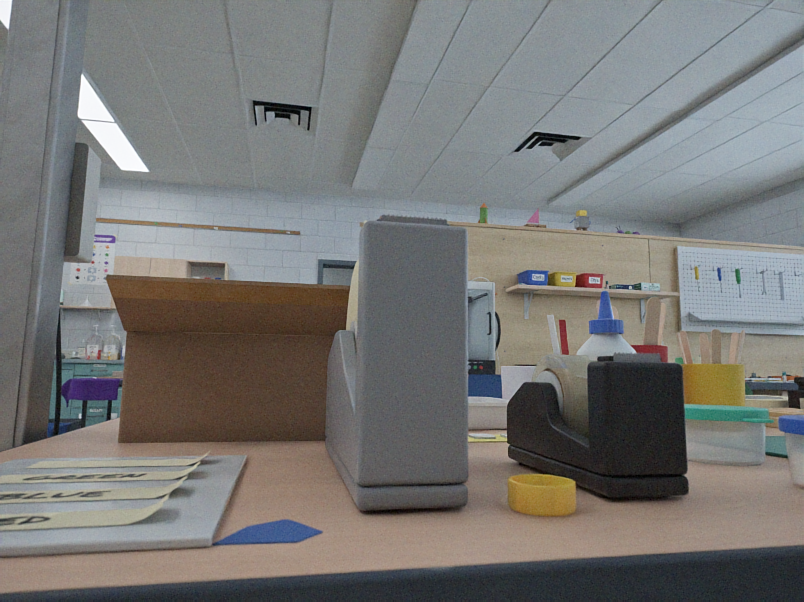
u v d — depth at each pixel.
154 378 0.467
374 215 6.837
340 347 0.336
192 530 0.198
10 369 0.484
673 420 0.278
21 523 0.202
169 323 0.463
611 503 0.267
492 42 3.592
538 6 3.234
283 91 4.262
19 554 0.179
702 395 0.636
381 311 0.248
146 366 0.467
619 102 4.358
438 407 0.248
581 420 0.341
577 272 3.145
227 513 0.238
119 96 4.379
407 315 0.250
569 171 5.854
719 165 5.628
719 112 4.399
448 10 3.208
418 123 4.776
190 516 0.217
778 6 3.204
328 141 5.178
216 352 0.480
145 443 0.456
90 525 0.201
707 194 6.529
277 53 3.752
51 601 0.150
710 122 4.574
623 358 0.285
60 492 0.253
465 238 0.261
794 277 3.418
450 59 3.794
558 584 0.179
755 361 3.317
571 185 6.286
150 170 5.909
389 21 3.392
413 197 6.800
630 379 0.276
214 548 0.191
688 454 0.437
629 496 0.269
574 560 0.185
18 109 0.512
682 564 0.189
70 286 6.019
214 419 0.473
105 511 0.221
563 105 4.419
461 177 6.080
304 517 0.233
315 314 0.472
